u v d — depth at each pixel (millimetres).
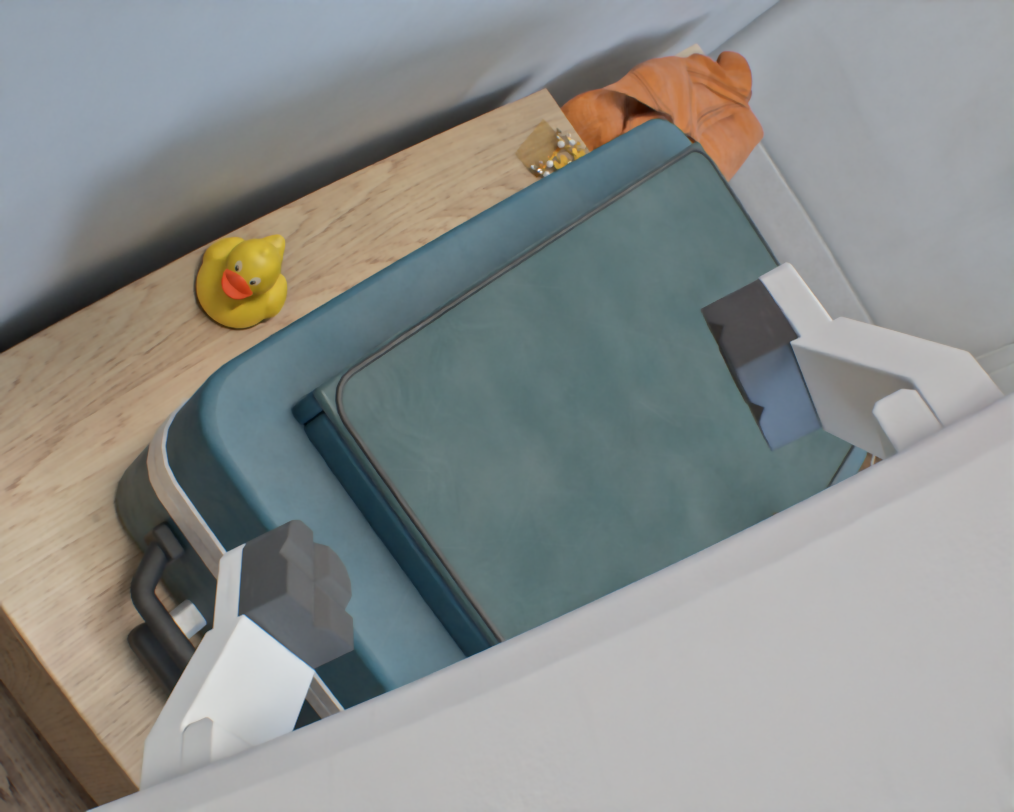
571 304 601
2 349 674
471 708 92
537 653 93
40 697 645
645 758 79
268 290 719
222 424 470
